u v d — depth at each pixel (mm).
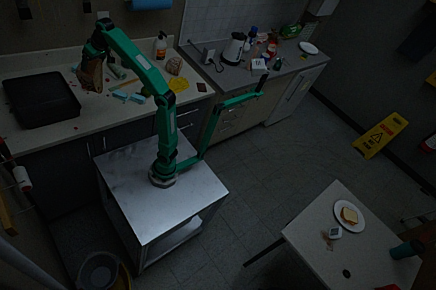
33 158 1202
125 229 1731
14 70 1364
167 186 1369
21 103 1214
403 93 2965
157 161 1286
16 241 718
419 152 3057
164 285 1713
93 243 1757
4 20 1189
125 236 1702
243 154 2684
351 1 3031
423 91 2812
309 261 1311
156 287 1693
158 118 1047
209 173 1527
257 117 2691
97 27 881
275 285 1913
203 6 1859
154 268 1763
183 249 1899
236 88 1846
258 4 2218
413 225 2703
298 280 1985
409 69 2838
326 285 1261
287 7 2519
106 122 1323
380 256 1449
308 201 2520
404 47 2726
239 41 1884
